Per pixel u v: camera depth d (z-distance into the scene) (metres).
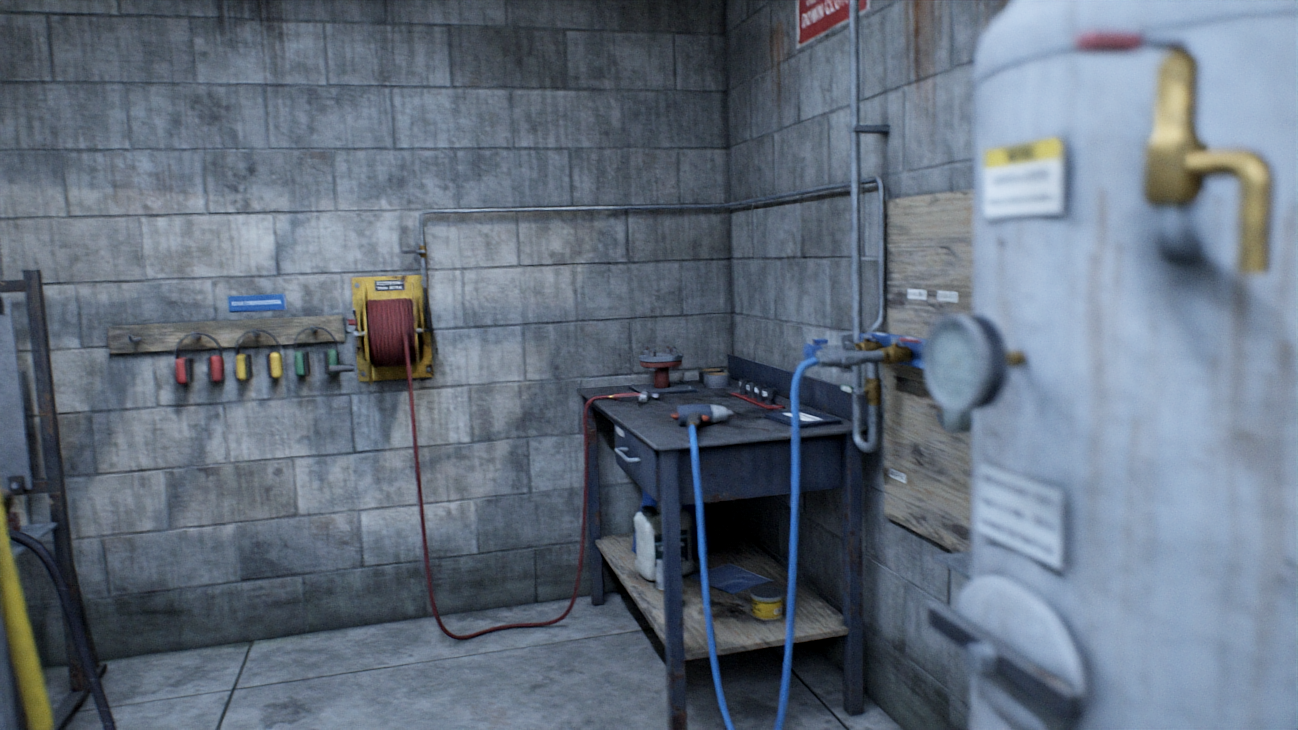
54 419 2.912
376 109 3.366
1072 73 0.919
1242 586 0.864
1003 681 1.054
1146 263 0.879
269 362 3.262
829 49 2.833
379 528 3.528
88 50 3.095
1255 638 0.864
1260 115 0.813
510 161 3.519
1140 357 0.892
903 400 2.497
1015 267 1.014
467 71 3.442
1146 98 0.864
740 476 2.608
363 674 3.132
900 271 2.469
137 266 3.205
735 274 3.766
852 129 2.487
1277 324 0.827
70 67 3.086
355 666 3.197
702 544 2.473
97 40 3.100
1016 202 0.999
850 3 2.460
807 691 2.908
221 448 3.343
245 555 3.404
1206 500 0.870
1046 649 0.979
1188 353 0.865
